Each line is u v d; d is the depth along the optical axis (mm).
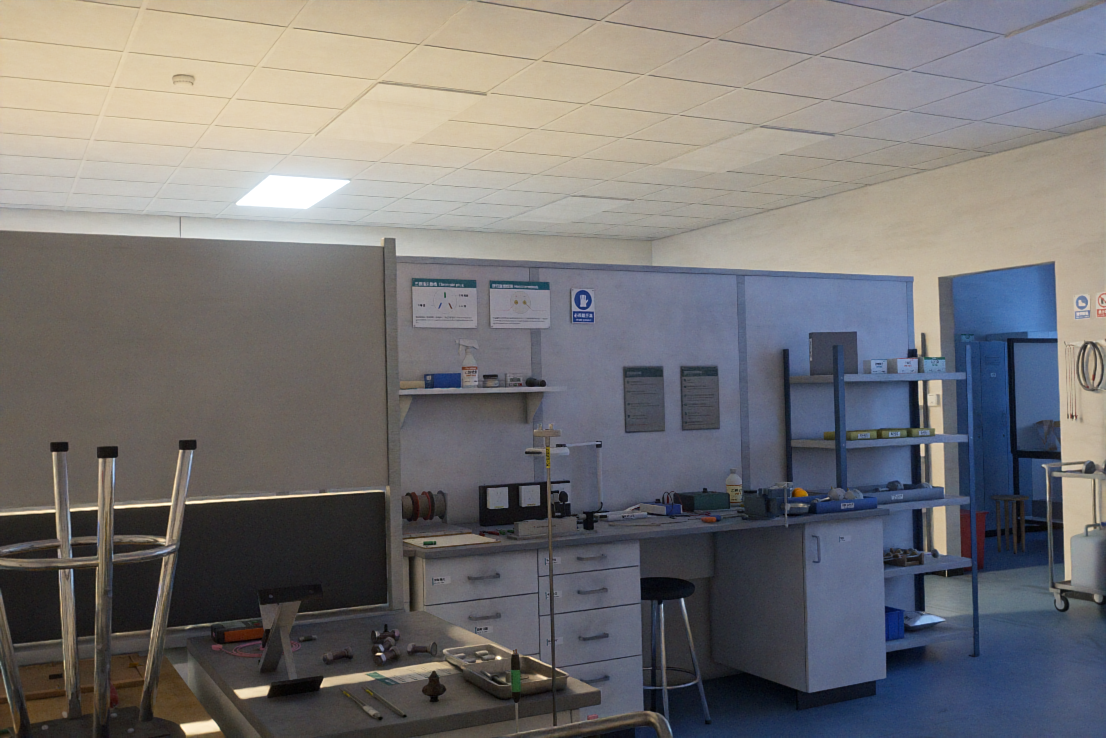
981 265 7669
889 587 5851
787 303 5584
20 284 2280
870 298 5847
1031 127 6808
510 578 4034
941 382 8008
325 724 1704
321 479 2564
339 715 1752
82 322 2334
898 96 6024
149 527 2408
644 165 7693
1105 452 6828
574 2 4474
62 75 5257
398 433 2649
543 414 4921
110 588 1517
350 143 6819
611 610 4228
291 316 2543
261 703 1832
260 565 2518
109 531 1504
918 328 8198
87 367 2336
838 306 5741
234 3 4381
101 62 5078
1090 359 6914
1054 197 7132
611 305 5101
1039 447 9807
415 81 5530
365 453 2616
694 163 7594
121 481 2361
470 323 4763
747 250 10024
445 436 4700
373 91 5635
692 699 4946
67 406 2315
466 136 6717
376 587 2644
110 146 6718
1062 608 6599
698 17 4688
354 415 2606
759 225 9864
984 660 5500
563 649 4127
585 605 4176
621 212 9637
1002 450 10075
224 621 2539
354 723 1707
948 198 7924
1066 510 7083
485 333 4801
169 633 2416
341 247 2603
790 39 5008
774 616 4865
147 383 2392
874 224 8590
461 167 7601
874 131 6832
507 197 8790
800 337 5617
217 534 2475
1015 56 5331
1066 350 7069
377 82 5516
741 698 4941
